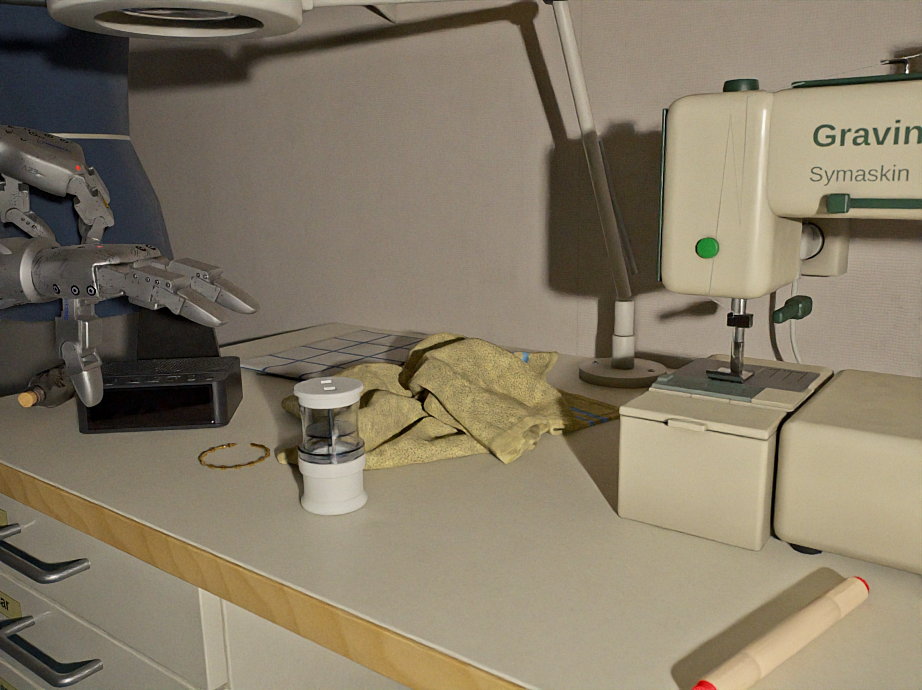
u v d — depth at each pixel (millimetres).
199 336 940
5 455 700
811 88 489
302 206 1295
